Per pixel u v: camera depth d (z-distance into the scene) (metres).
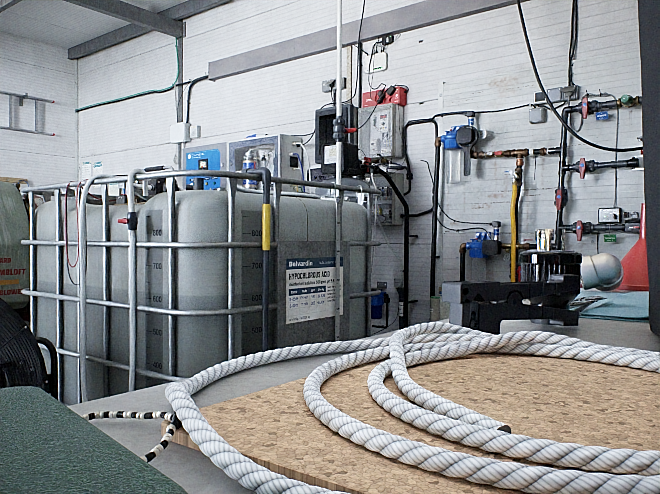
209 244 1.641
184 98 5.714
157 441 0.203
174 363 1.696
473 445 0.184
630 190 3.199
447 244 3.897
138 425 0.220
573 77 3.379
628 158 3.203
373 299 4.166
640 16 0.467
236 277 1.738
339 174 2.312
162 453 0.192
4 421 0.125
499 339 0.331
